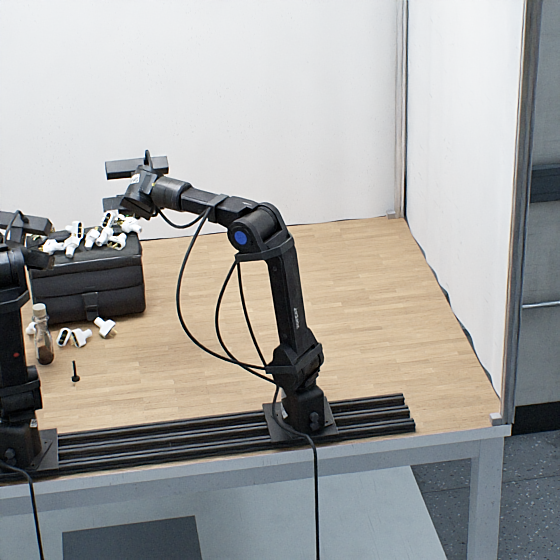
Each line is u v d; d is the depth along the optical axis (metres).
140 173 2.596
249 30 3.159
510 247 2.485
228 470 2.610
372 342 2.937
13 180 3.244
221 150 3.294
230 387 2.805
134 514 3.488
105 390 2.810
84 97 3.173
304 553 3.340
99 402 2.773
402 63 3.232
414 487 3.548
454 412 2.705
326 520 3.445
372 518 3.446
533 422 4.113
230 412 2.729
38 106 3.164
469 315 2.939
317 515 2.634
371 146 3.347
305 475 2.658
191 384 2.819
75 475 2.568
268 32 3.167
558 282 3.889
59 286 2.969
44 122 3.186
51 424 2.712
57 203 3.290
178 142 3.263
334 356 2.894
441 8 2.885
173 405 2.756
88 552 3.167
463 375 2.817
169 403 2.763
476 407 2.717
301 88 3.247
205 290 3.151
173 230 3.373
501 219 2.597
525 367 4.014
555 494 3.875
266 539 3.389
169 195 2.554
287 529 3.419
